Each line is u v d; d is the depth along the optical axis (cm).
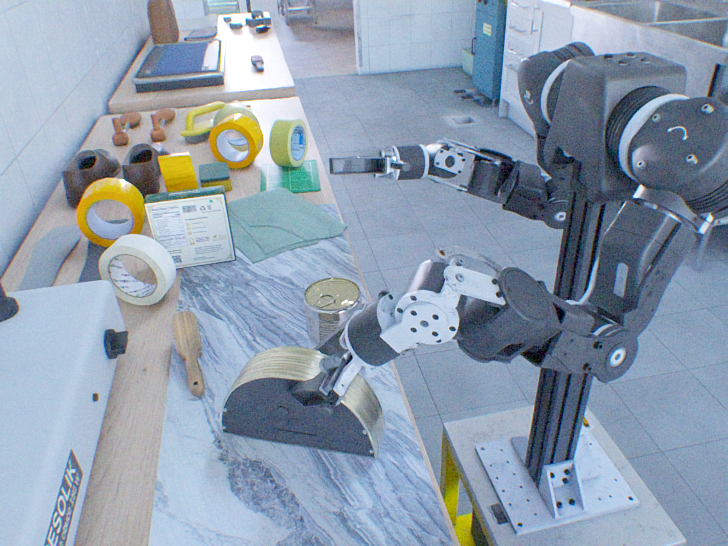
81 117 166.7
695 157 55.9
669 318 227.0
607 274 63.2
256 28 284.7
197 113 153.8
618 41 277.0
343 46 671.1
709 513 155.5
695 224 58.9
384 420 68.9
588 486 108.3
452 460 126.3
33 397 62.2
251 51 251.9
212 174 128.9
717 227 285.7
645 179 60.6
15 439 57.3
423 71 561.0
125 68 233.3
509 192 98.1
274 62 232.6
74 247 110.4
